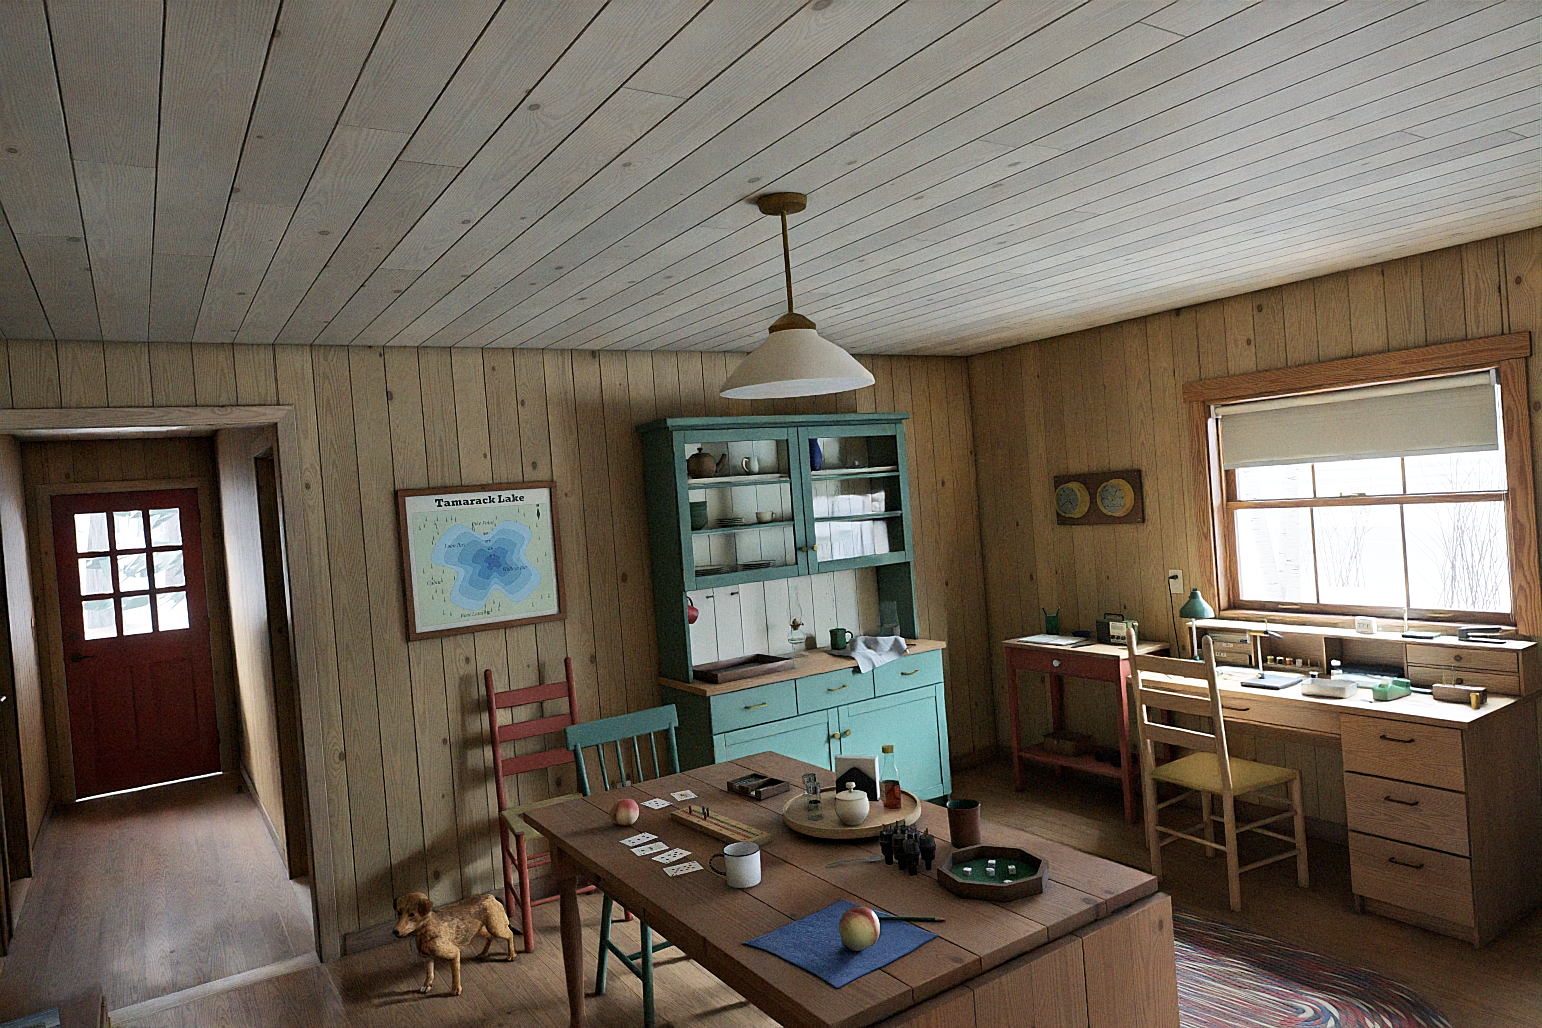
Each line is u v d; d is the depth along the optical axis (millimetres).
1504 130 2314
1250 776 3742
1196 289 4129
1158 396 4719
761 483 4552
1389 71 1892
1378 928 3386
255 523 4941
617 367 4530
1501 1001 2890
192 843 5371
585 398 4438
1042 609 5423
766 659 4678
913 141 2075
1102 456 5015
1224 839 4286
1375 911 3491
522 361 4282
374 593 3916
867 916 1938
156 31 1387
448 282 2987
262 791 5710
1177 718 4759
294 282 2843
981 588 5766
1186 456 4616
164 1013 3459
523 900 3713
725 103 1796
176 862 5076
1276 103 2017
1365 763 3437
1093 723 5186
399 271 2811
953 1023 1793
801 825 2568
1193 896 3748
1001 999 1862
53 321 3091
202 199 2088
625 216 2449
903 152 2138
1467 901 3198
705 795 3041
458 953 3458
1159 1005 2121
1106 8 1542
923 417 5559
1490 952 3170
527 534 4260
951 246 3031
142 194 2029
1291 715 3667
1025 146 2161
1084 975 1996
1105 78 1819
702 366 4778
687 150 2022
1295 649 4213
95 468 6568
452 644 4077
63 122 1660
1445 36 1750
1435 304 3699
